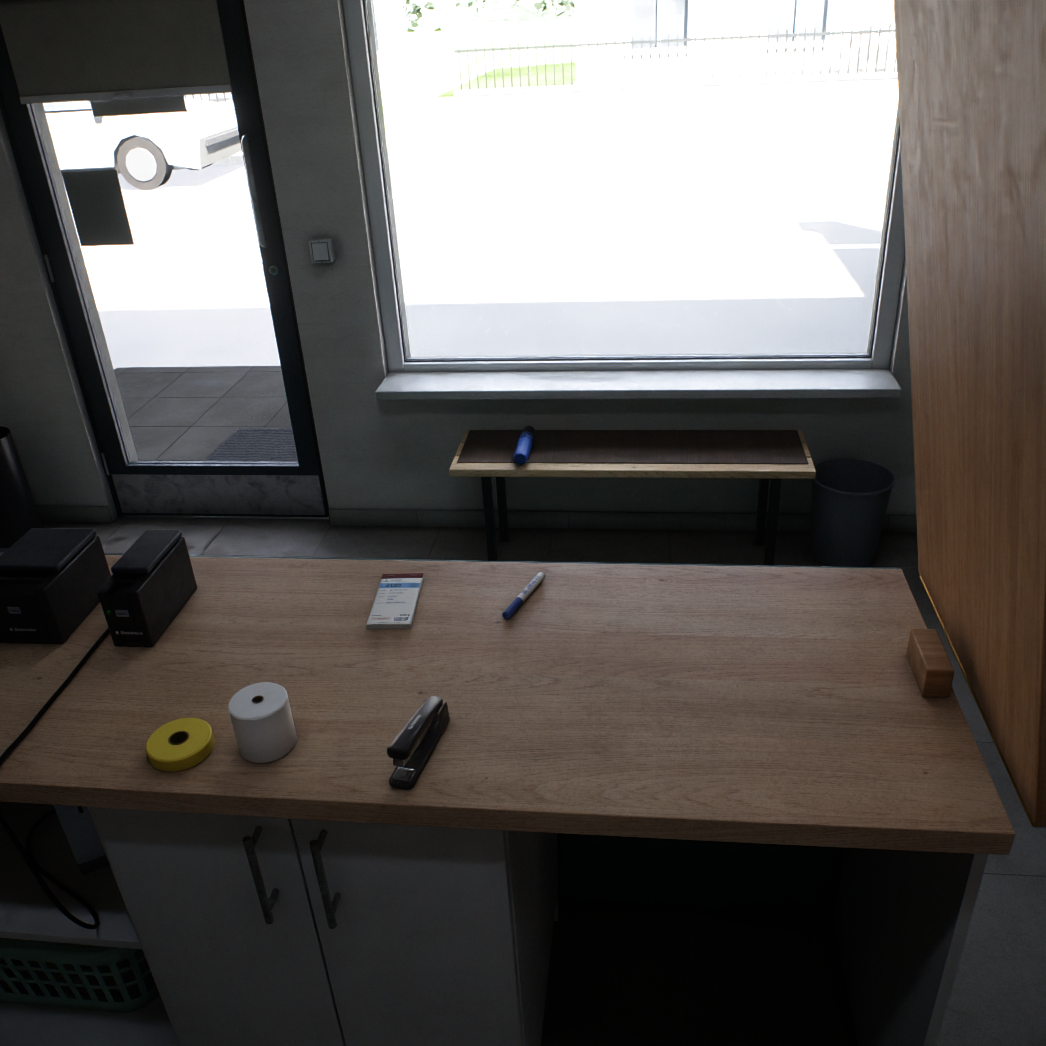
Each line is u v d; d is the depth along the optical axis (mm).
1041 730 1056
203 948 1464
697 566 1681
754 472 3047
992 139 927
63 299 3520
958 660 1416
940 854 1348
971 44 945
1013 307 940
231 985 1503
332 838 1306
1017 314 931
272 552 3642
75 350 3617
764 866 2032
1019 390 959
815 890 2050
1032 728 1082
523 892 1473
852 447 3398
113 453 3823
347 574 1718
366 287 3317
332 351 3449
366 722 1359
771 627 1510
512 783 1238
